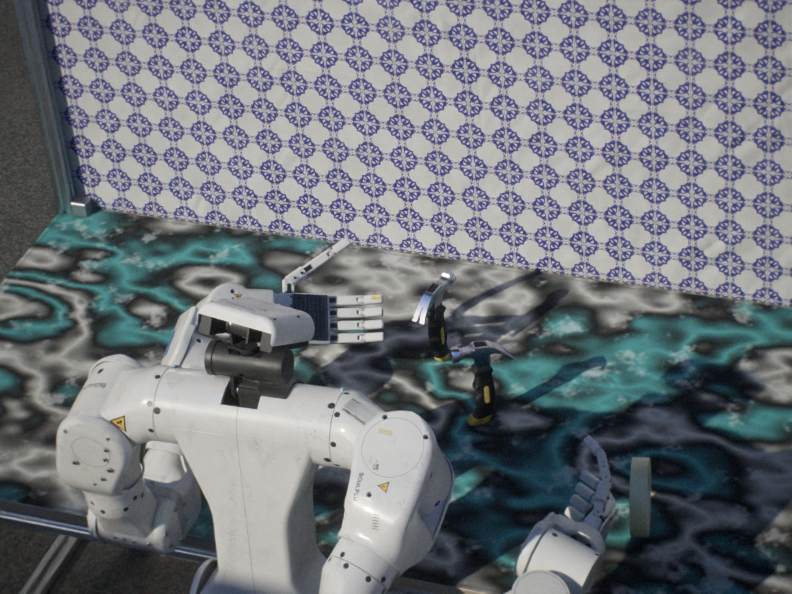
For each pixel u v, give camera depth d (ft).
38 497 11.543
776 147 11.679
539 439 11.552
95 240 13.373
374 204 12.851
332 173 12.828
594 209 12.322
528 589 9.676
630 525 10.710
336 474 11.476
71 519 11.452
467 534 11.028
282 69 12.523
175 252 13.197
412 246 12.932
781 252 12.049
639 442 11.462
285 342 9.593
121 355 10.226
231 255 13.121
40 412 12.103
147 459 11.069
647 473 10.701
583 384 11.876
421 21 12.008
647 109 11.824
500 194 12.491
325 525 11.174
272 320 9.525
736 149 11.773
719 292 12.348
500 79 12.044
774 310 12.237
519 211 12.512
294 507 9.884
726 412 11.589
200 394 9.813
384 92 12.366
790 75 11.402
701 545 10.817
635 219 12.264
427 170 12.574
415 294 12.651
